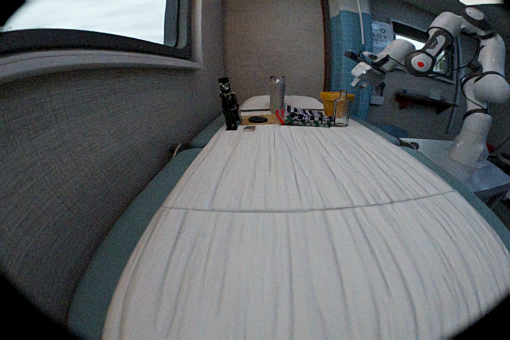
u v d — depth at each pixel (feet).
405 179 0.902
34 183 0.342
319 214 0.707
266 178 0.995
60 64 0.327
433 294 0.203
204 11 1.909
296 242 0.569
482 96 0.876
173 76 1.598
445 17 0.680
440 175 0.907
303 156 1.249
